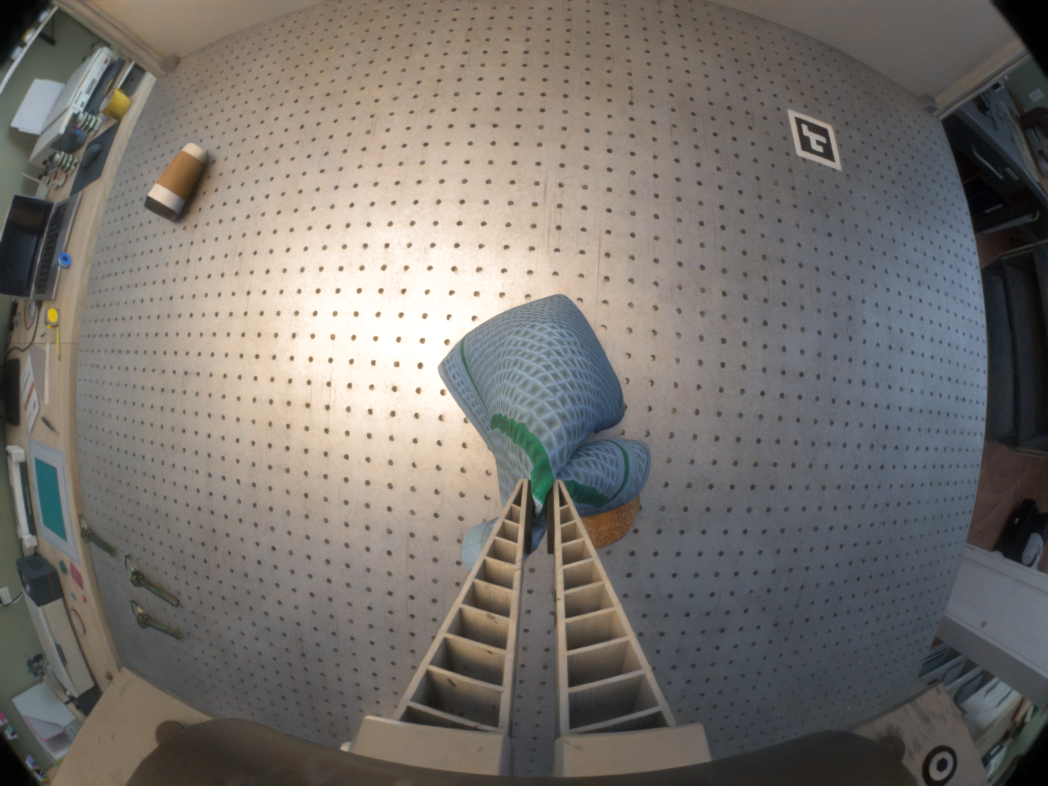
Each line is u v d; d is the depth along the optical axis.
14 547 0.676
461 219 0.431
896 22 0.250
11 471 0.623
